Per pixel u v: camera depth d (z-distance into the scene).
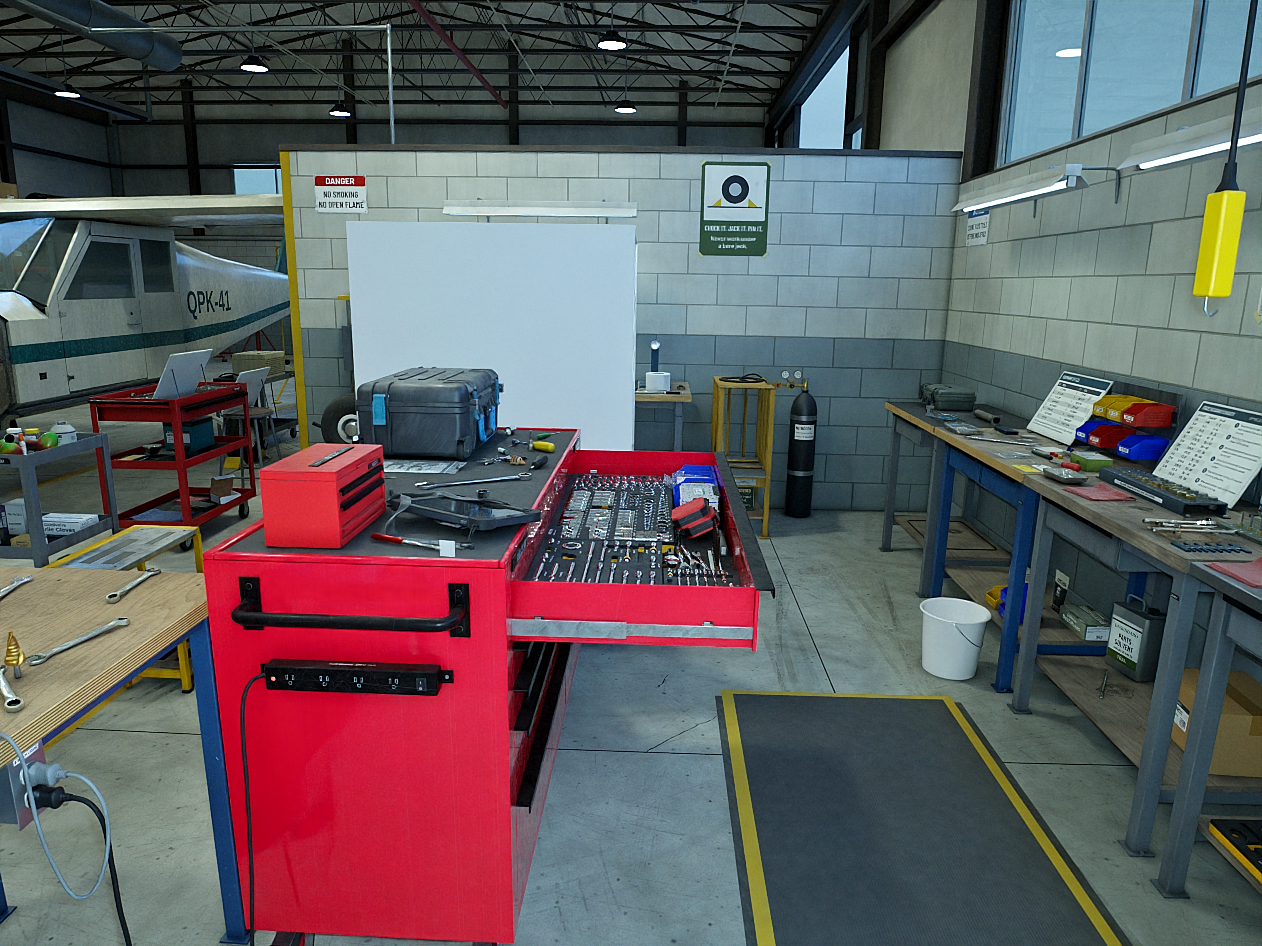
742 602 1.626
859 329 5.575
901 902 2.091
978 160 5.207
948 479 3.916
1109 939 1.973
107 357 6.112
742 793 2.550
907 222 5.408
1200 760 2.037
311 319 5.693
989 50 5.058
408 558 1.559
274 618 1.500
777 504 5.872
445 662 1.600
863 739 2.859
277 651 1.608
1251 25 1.111
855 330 5.578
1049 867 2.222
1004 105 4.949
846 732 2.903
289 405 10.347
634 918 2.039
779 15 11.106
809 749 2.793
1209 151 2.406
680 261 5.517
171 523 4.678
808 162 5.346
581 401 3.417
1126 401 3.157
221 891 1.909
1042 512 2.905
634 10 12.440
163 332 6.808
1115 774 2.676
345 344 5.539
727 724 2.961
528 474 2.251
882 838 2.339
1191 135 2.452
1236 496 2.501
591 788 2.571
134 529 3.534
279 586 1.577
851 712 3.042
